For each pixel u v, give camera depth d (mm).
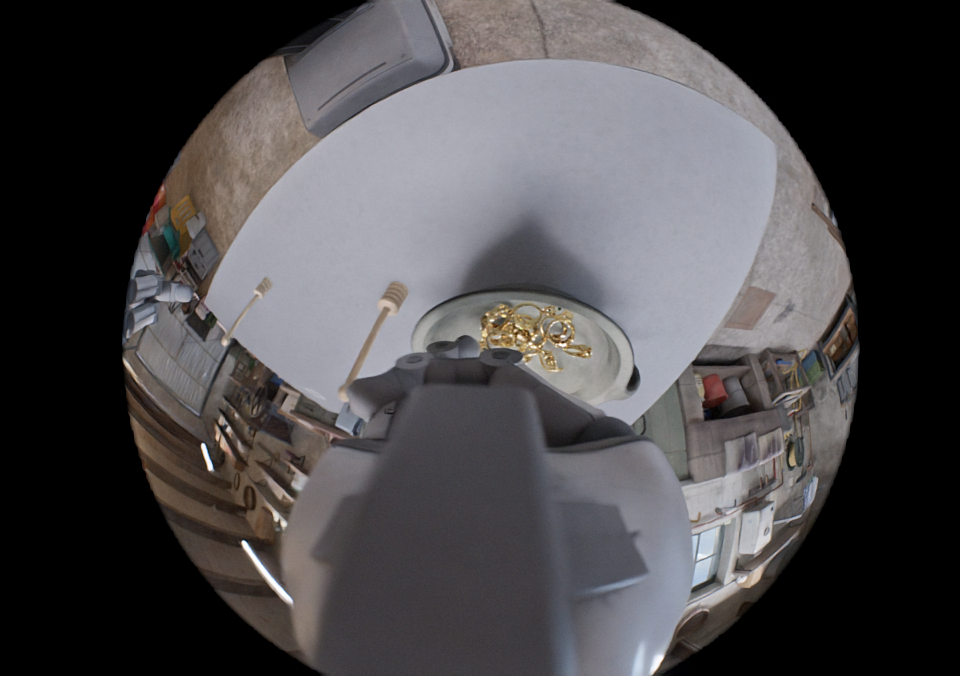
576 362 190
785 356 738
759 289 590
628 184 90
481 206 122
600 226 117
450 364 82
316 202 118
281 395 1630
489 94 63
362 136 80
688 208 85
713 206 75
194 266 730
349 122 70
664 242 111
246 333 379
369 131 78
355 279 187
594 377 173
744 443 633
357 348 302
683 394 994
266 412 1549
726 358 1095
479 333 193
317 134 315
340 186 109
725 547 560
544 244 137
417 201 122
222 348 2517
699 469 688
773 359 828
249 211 655
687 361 203
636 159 76
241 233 129
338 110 259
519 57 247
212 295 250
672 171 72
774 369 737
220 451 1782
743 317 776
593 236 124
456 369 81
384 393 71
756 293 616
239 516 996
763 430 602
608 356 146
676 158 64
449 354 122
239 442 1624
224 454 1686
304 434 1879
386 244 152
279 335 330
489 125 79
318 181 103
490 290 99
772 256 412
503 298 103
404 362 83
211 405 2049
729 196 62
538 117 71
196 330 1424
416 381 81
